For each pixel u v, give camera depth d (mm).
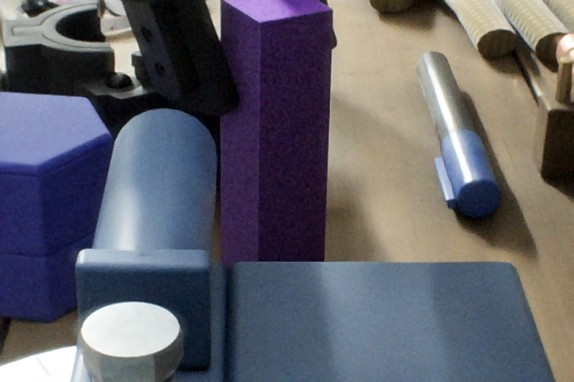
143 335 229
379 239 437
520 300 296
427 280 304
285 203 388
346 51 597
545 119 472
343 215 452
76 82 457
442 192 470
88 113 395
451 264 310
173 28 364
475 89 559
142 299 259
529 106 543
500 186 475
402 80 566
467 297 297
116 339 228
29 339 378
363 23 632
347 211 455
